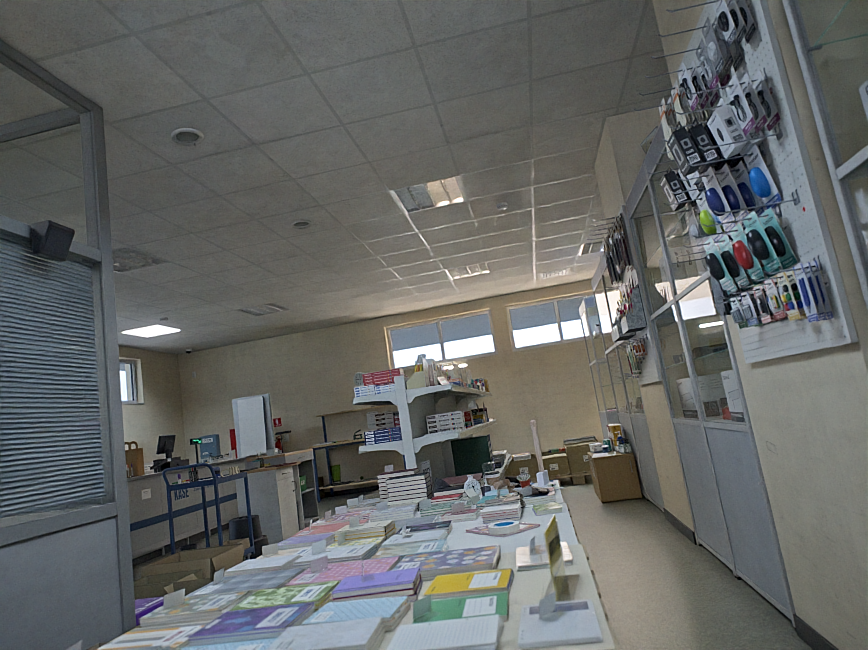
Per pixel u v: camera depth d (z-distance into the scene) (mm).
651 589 3061
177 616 1558
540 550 1737
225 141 3781
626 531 4413
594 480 6169
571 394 9811
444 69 3362
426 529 2292
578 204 6051
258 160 4098
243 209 4895
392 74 3336
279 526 5768
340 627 1237
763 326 2065
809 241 1646
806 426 1913
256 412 9788
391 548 2048
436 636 1154
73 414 2717
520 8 2946
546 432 9799
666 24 2580
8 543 2235
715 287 2272
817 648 2111
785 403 2043
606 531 4511
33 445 2475
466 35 3088
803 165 1607
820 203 1585
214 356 11025
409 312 10483
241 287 7237
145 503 6448
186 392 11026
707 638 2383
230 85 3211
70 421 2701
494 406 10004
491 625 1168
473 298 10118
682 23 2384
